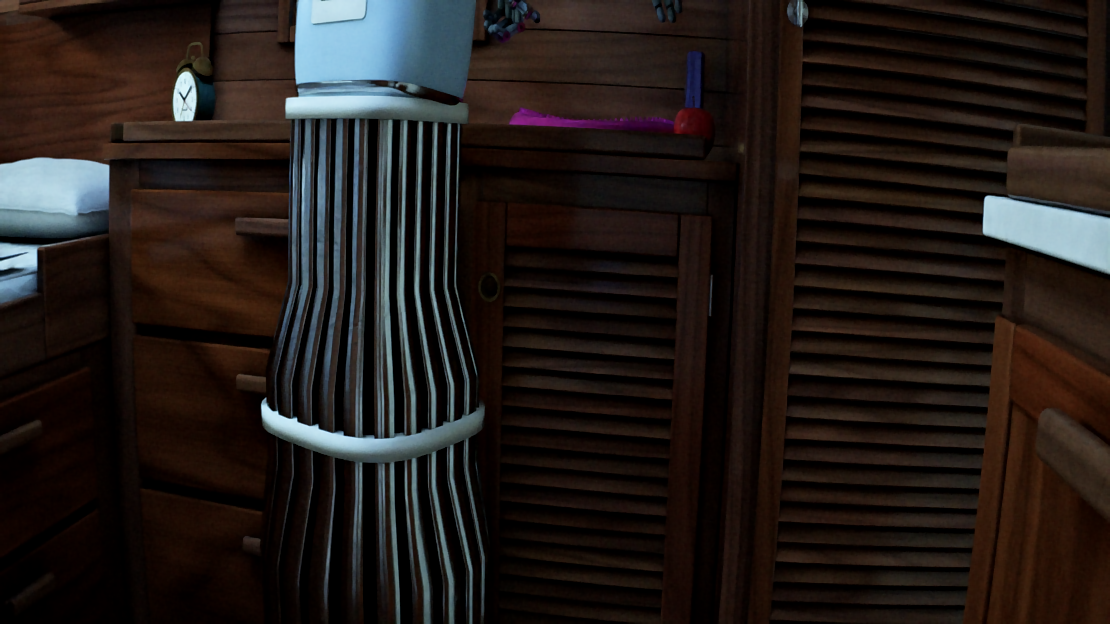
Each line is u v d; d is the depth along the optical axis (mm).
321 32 1158
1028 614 527
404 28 1105
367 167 1116
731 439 1329
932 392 1272
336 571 1140
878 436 1285
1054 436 439
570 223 1449
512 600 1533
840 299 1276
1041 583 511
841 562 1307
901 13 1226
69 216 1591
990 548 603
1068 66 1195
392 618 1131
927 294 1252
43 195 1611
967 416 1268
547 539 1509
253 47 1991
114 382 1608
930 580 1296
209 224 1526
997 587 591
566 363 1478
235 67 2001
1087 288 499
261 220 1482
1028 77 1208
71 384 1451
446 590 1173
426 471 1181
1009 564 571
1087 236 459
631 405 1475
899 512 1297
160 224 1539
